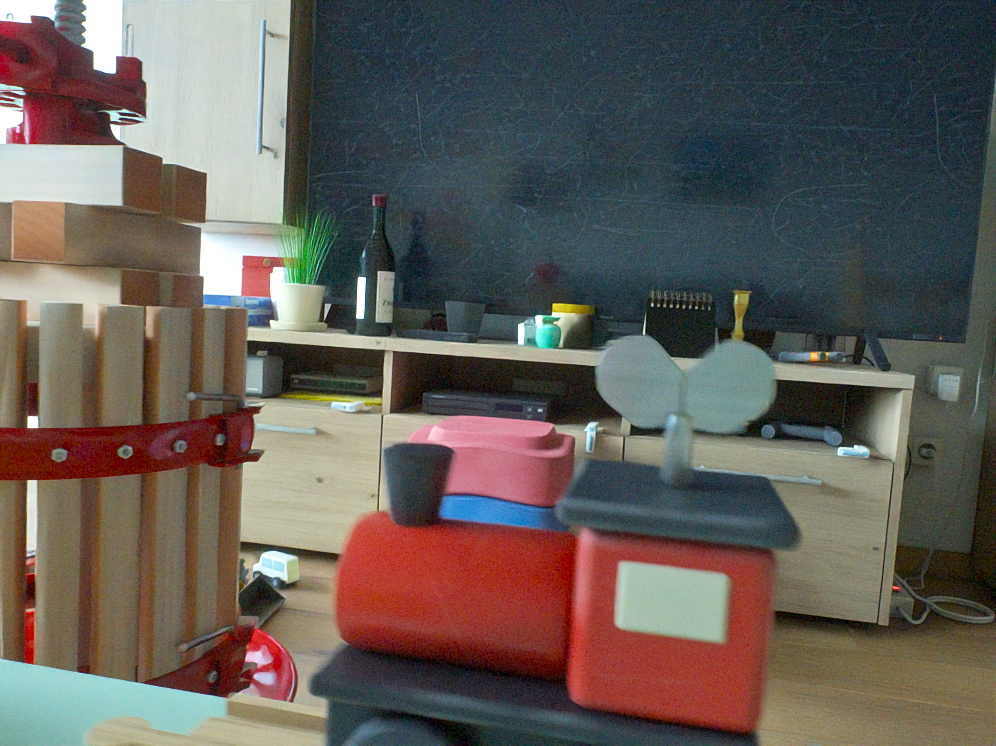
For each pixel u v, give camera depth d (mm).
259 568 1641
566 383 2099
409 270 1876
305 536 1763
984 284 1908
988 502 1861
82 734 168
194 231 678
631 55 1738
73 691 185
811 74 1666
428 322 2036
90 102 589
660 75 1729
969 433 1896
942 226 1635
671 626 110
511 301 1831
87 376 541
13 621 520
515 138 1803
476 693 119
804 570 1549
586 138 1771
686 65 1716
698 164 1725
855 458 1518
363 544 127
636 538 112
